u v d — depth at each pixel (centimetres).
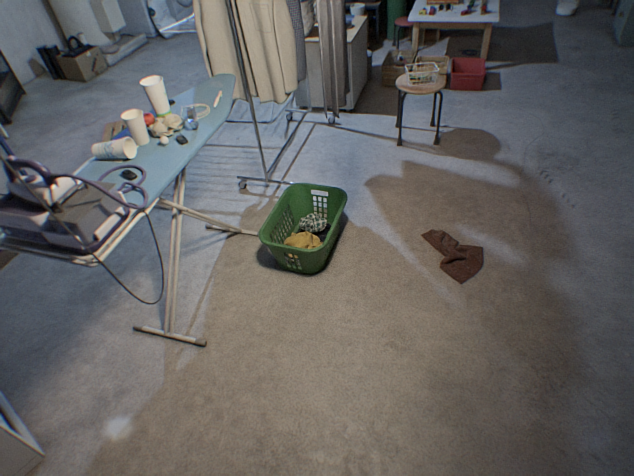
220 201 300.6
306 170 319.2
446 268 238.3
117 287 249.5
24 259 273.9
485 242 250.7
